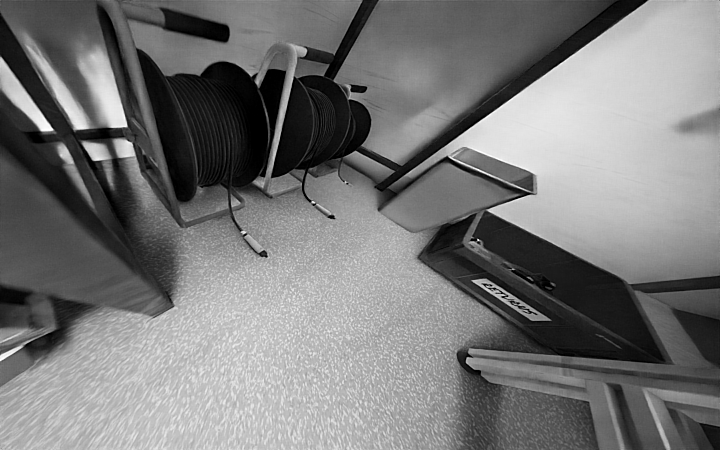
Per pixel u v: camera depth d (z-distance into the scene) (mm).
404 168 787
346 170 987
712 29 374
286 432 287
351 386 343
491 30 550
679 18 389
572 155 541
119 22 230
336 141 603
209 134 354
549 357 319
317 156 679
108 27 273
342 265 536
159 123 355
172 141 345
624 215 522
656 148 457
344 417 312
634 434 218
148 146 401
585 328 407
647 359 366
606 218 544
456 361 410
